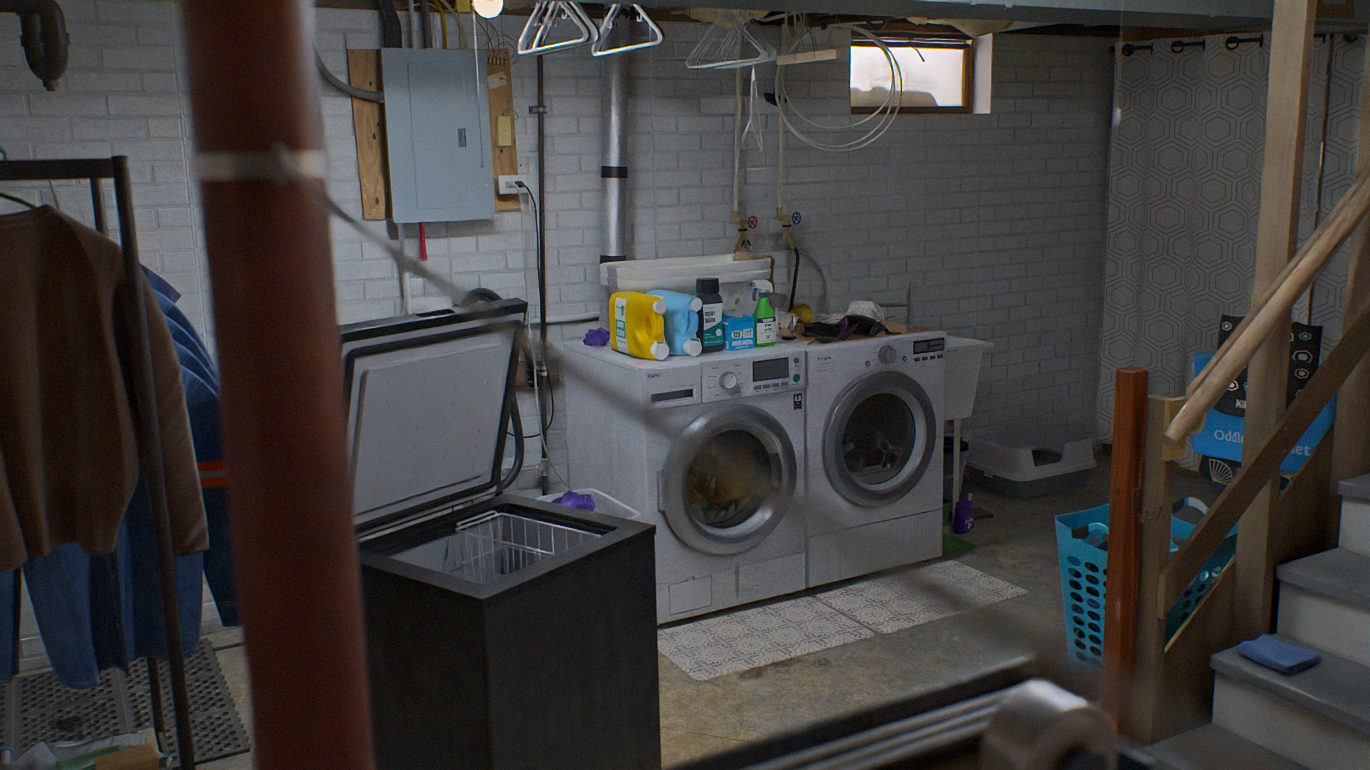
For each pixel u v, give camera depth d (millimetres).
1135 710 193
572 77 4726
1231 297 5716
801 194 5348
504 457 4832
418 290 4545
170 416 2361
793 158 5296
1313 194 5255
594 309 4926
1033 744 873
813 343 4522
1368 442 3293
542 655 2684
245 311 830
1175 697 3187
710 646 4118
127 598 2826
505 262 4706
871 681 3845
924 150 5657
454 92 4380
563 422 4935
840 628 4246
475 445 3147
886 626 4255
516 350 3139
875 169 5531
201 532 2433
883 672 3909
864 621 4315
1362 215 3085
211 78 802
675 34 4915
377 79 4328
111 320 2311
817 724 1075
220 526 2901
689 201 5069
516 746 2643
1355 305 3260
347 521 897
